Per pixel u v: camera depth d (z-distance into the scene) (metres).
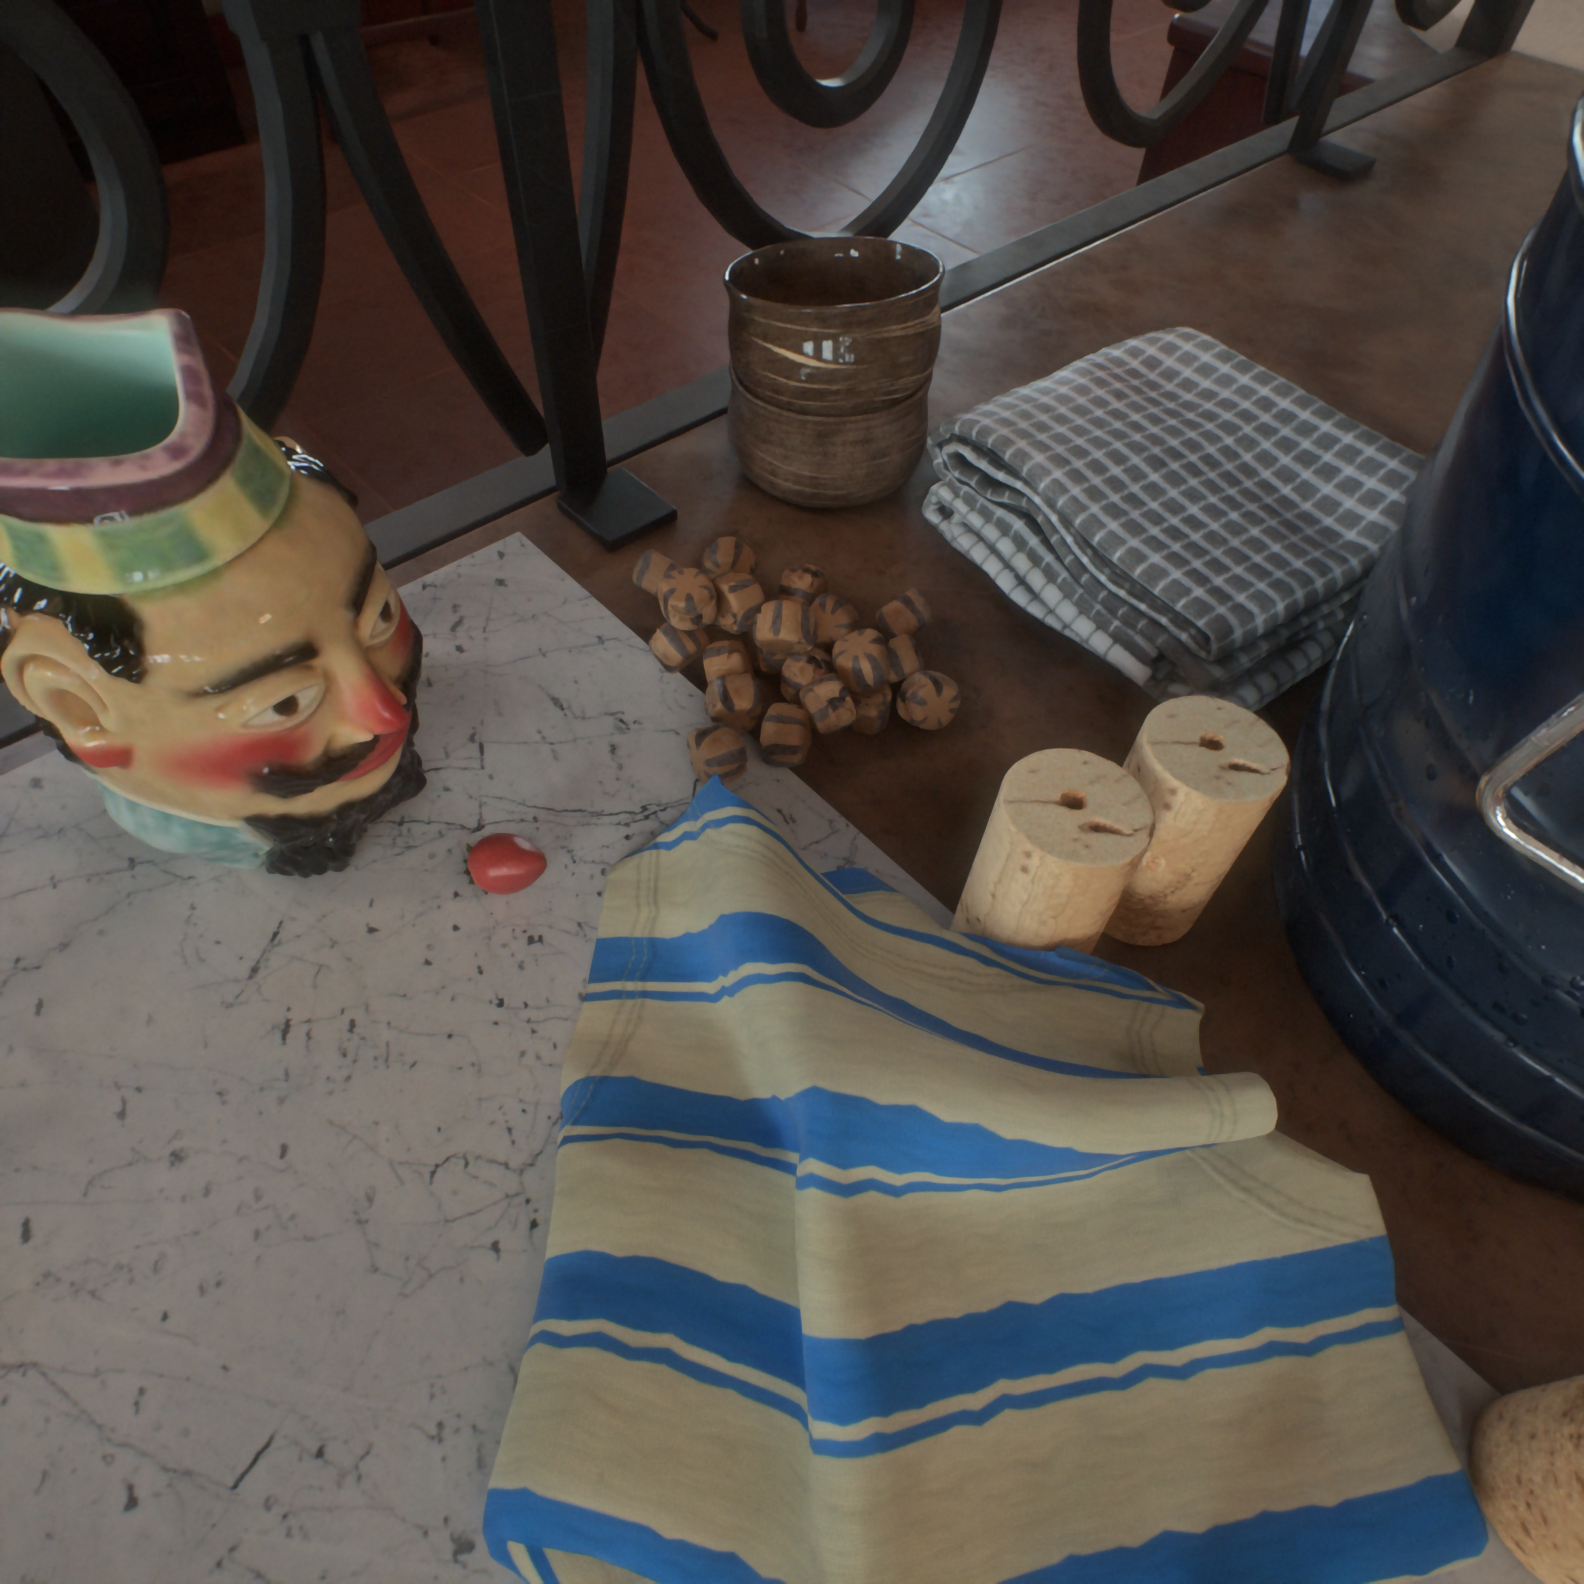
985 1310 0.272
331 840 0.356
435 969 0.350
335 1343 0.281
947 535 0.496
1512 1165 0.317
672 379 1.692
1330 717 0.348
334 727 0.316
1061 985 0.325
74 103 0.324
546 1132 0.318
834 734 0.425
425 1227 0.300
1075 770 0.309
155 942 0.352
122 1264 0.291
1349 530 0.421
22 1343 0.278
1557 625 0.222
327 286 1.835
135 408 0.302
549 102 0.385
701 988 0.338
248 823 0.329
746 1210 0.283
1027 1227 0.288
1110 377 0.469
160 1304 0.285
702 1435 0.253
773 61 0.480
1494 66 0.936
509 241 1.960
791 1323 0.271
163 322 0.277
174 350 0.274
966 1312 0.269
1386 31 1.356
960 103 0.576
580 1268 0.272
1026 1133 0.268
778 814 0.395
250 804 0.318
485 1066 0.330
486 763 0.405
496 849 0.352
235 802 0.315
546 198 0.407
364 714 0.317
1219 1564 0.250
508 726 0.417
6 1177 0.304
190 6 1.966
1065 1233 0.291
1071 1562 0.247
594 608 0.460
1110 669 0.453
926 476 0.534
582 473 0.505
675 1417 0.252
